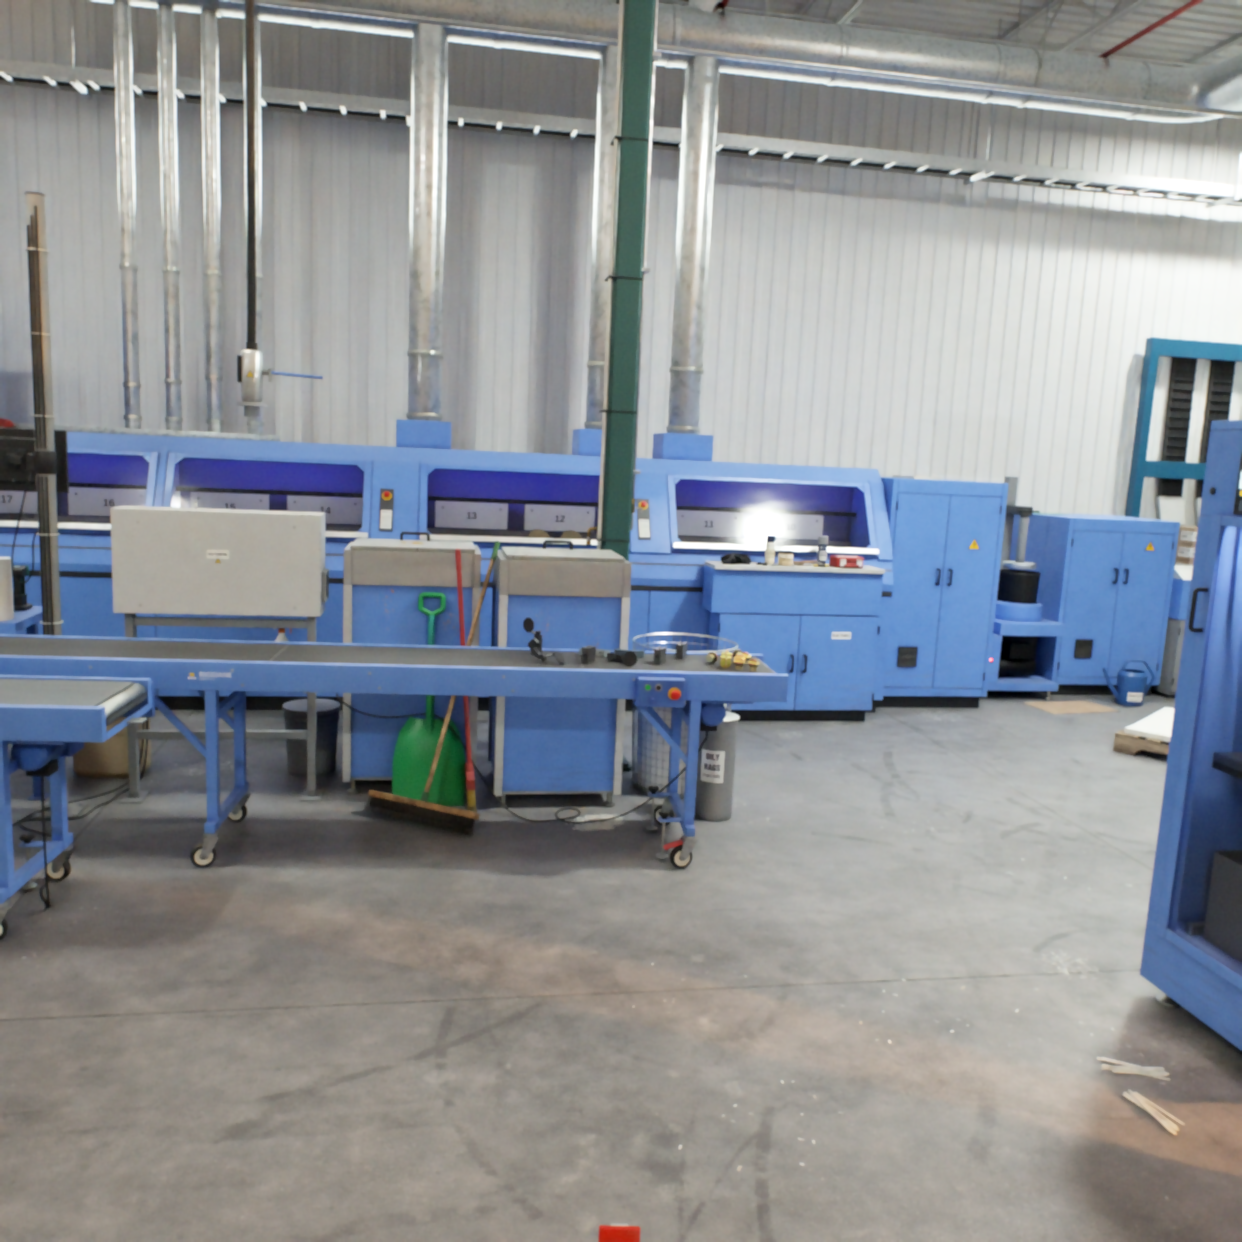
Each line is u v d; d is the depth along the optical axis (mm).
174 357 7268
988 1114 2953
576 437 7778
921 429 9891
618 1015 3386
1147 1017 3528
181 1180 2543
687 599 7337
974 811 5596
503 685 4447
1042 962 3892
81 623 6686
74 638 4683
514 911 4118
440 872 4463
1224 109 7954
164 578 4989
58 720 3602
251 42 4847
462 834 4916
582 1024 3323
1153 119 8222
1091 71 7875
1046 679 8593
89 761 5465
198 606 5036
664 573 7279
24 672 4236
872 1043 3290
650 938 3940
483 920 4026
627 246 5613
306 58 8509
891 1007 3516
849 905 4320
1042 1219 2545
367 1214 2459
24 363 8511
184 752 5994
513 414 9232
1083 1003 3602
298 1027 3231
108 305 8555
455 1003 3413
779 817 5358
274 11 6978
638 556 7268
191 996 3381
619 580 5190
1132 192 9578
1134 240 9946
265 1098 2875
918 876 4663
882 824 5324
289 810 5130
